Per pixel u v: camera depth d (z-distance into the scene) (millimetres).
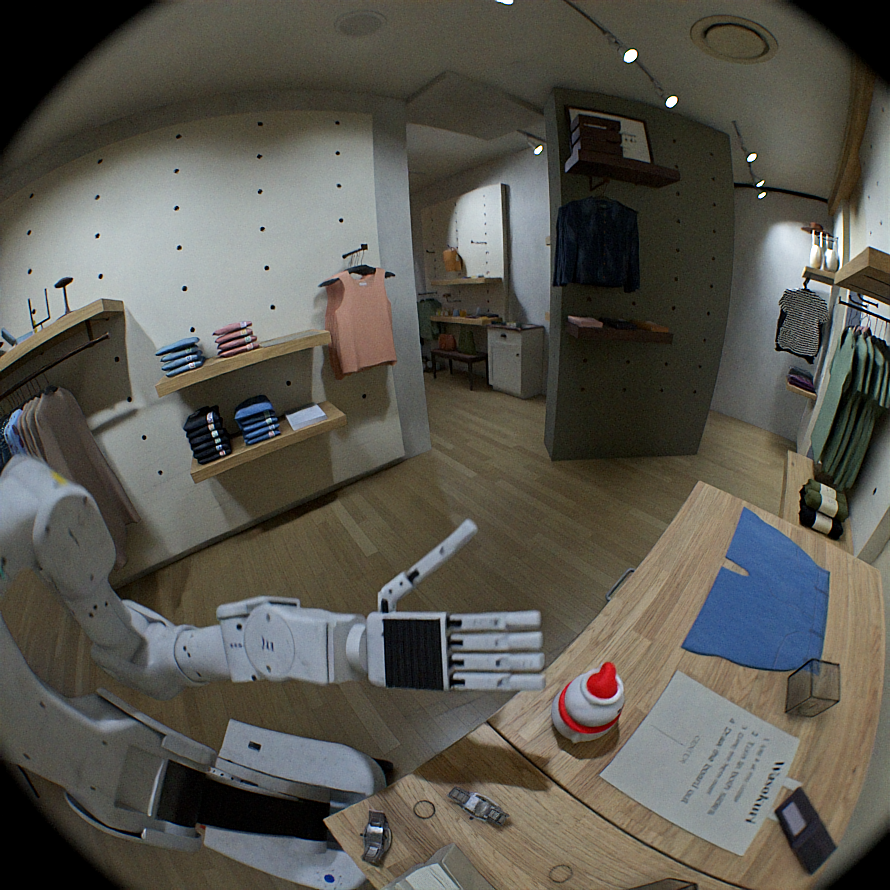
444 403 3953
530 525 2039
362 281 1662
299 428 1685
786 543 600
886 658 252
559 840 212
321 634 250
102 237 693
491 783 302
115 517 1072
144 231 869
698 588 557
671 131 1260
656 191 1555
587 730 302
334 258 1700
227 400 1616
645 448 2645
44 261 452
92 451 987
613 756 314
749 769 218
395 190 1773
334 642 253
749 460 2537
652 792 246
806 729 224
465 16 543
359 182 1540
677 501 2129
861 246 897
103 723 123
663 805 222
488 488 2406
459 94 1322
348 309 1652
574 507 2166
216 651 269
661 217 1658
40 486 135
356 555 1851
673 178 1280
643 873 133
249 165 1073
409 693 1133
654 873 127
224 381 1564
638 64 766
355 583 1665
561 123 1343
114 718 146
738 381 3220
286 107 1005
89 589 188
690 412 2458
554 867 174
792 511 875
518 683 242
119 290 915
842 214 1055
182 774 195
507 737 365
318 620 257
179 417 1436
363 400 2254
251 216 1253
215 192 1038
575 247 1620
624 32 512
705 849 132
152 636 285
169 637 276
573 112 1271
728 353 3196
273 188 1244
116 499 1154
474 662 264
